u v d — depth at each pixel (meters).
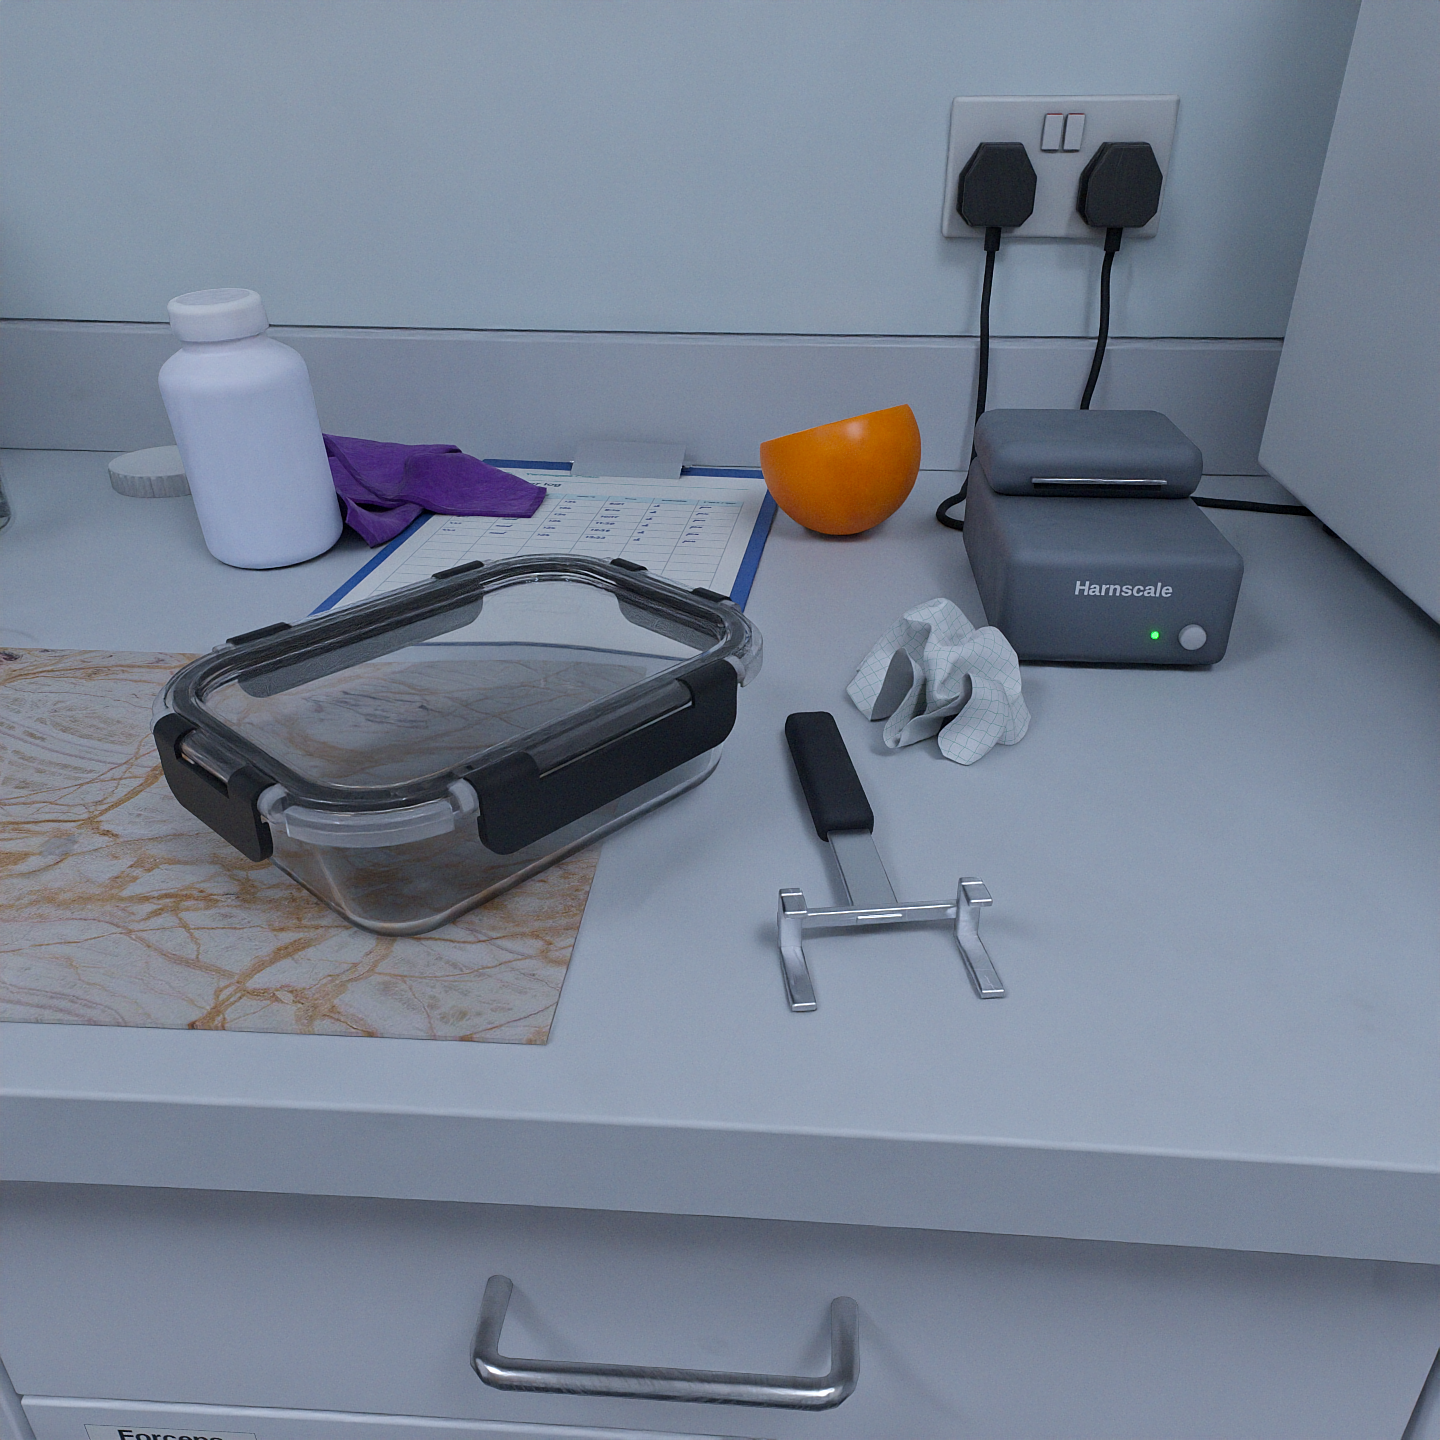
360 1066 0.351
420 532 0.751
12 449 0.922
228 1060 0.354
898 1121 0.333
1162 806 0.476
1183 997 0.378
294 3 0.794
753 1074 0.348
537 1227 0.431
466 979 0.381
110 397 0.897
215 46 0.809
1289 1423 0.452
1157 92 0.784
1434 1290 0.413
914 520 0.783
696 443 0.882
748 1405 0.408
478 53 0.800
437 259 0.863
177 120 0.833
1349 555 0.724
